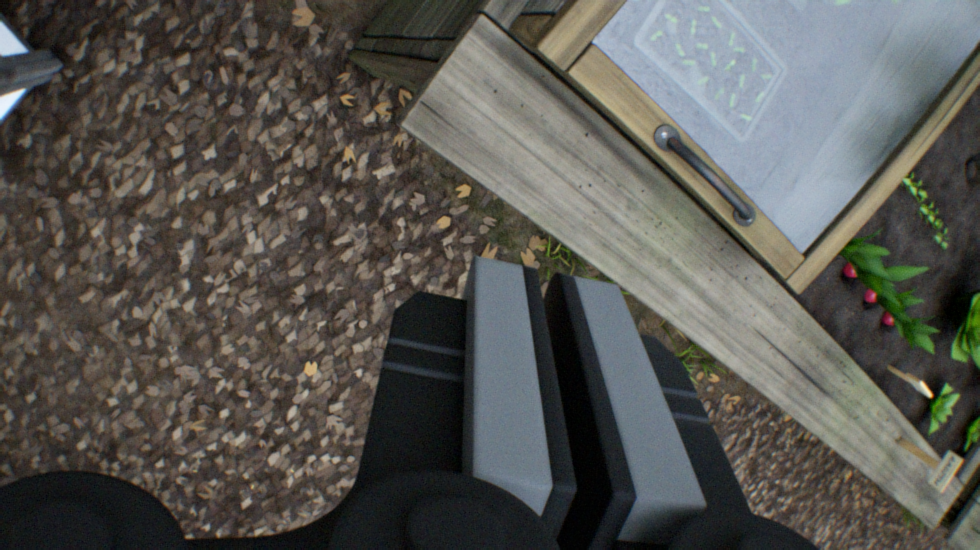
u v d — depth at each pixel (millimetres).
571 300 67
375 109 1214
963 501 1522
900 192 1009
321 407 1384
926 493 1307
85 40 996
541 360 55
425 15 864
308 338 1323
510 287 66
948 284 1151
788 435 1973
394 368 57
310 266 1274
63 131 1032
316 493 1450
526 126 681
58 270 1105
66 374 1170
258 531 1432
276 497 1418
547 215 724
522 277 69
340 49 1157
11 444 1168
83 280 1128
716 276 838
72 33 983
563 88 681
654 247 788
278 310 1281
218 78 1102
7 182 1021
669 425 50
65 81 1006
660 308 823
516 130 679
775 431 1940
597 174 728
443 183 1311
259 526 1428
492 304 62
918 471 1248
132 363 1211
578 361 57
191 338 1238
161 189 1129
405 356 58
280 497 1421
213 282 1218
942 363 1235
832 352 981
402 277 1349
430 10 858
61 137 1034
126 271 1153
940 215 1066
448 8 792
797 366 959
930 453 1243
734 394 1811
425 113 641
